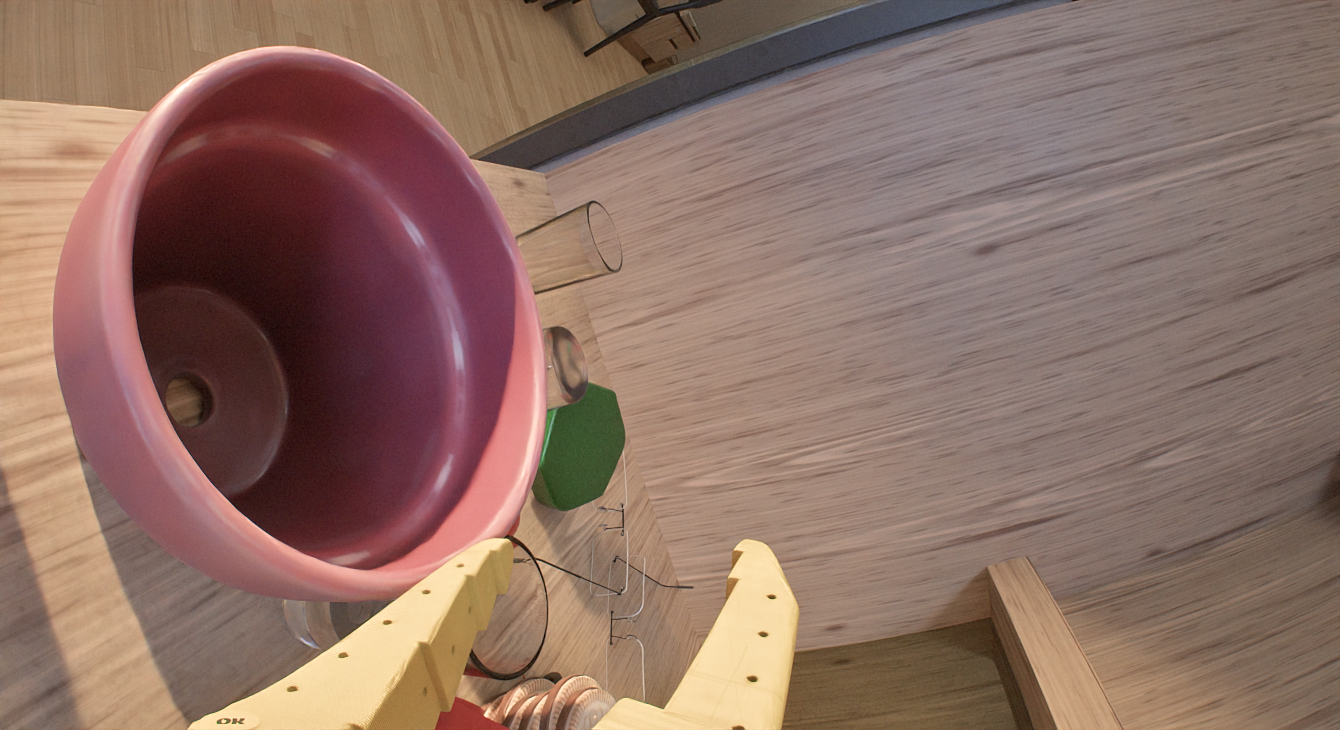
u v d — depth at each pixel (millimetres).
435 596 87
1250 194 340
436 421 185
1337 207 304
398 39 1212
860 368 485
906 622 513
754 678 69
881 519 503
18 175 120
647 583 506
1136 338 402
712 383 528
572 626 371
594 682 279
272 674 168
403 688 68
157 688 126
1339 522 308
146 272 147
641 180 512
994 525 471
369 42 1103
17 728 81
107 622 120
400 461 177
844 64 440
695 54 4739
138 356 67
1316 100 294
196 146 112
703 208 500
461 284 198
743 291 504
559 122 618
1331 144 295
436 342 195
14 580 97
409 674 70
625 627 441
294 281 192
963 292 446
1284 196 327
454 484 169
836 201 465
